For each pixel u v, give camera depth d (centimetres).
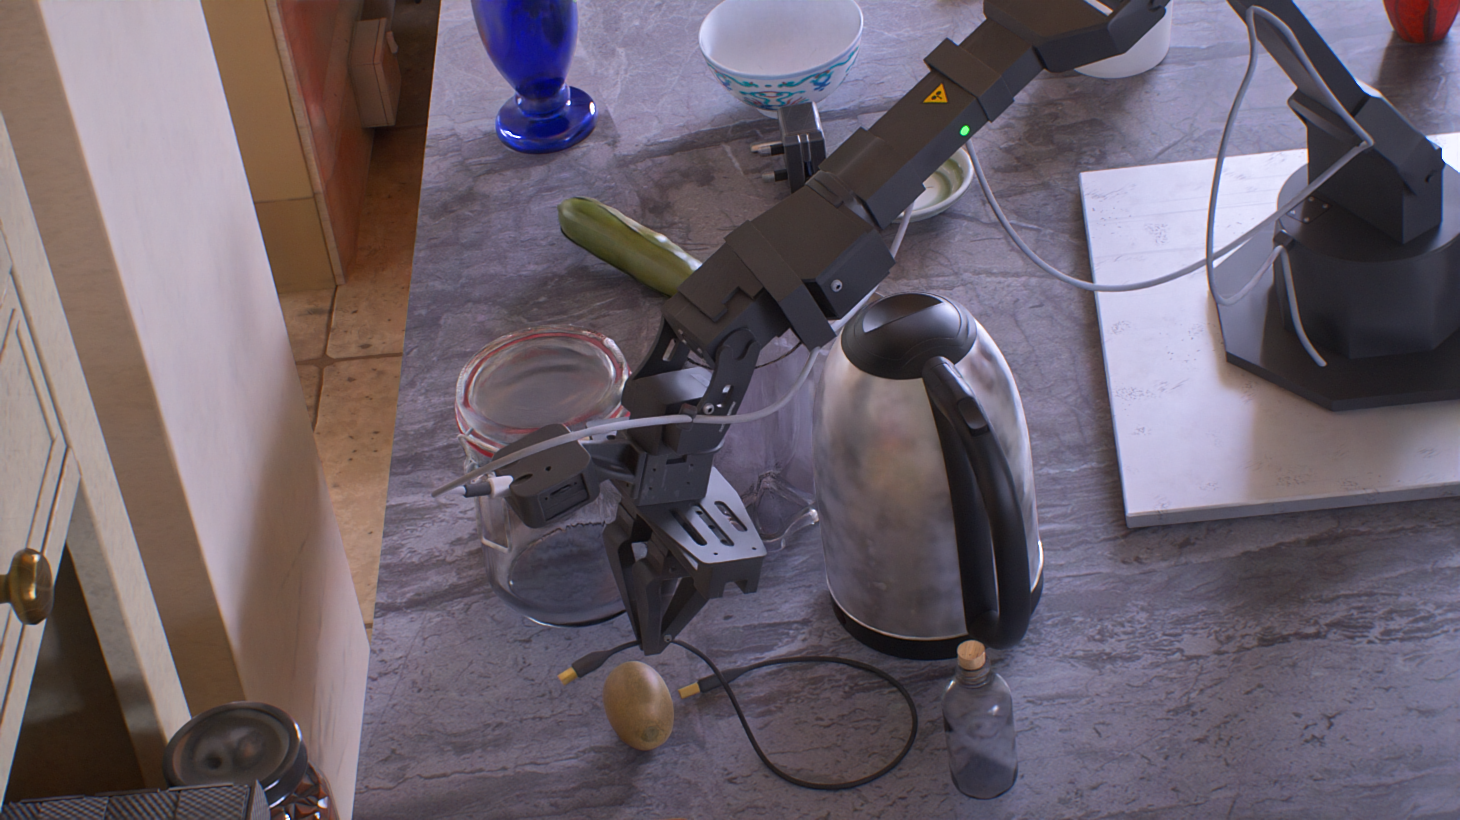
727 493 195.2
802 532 215.8
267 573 235.8
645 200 245.1
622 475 190.5
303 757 158.2
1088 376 223.9
